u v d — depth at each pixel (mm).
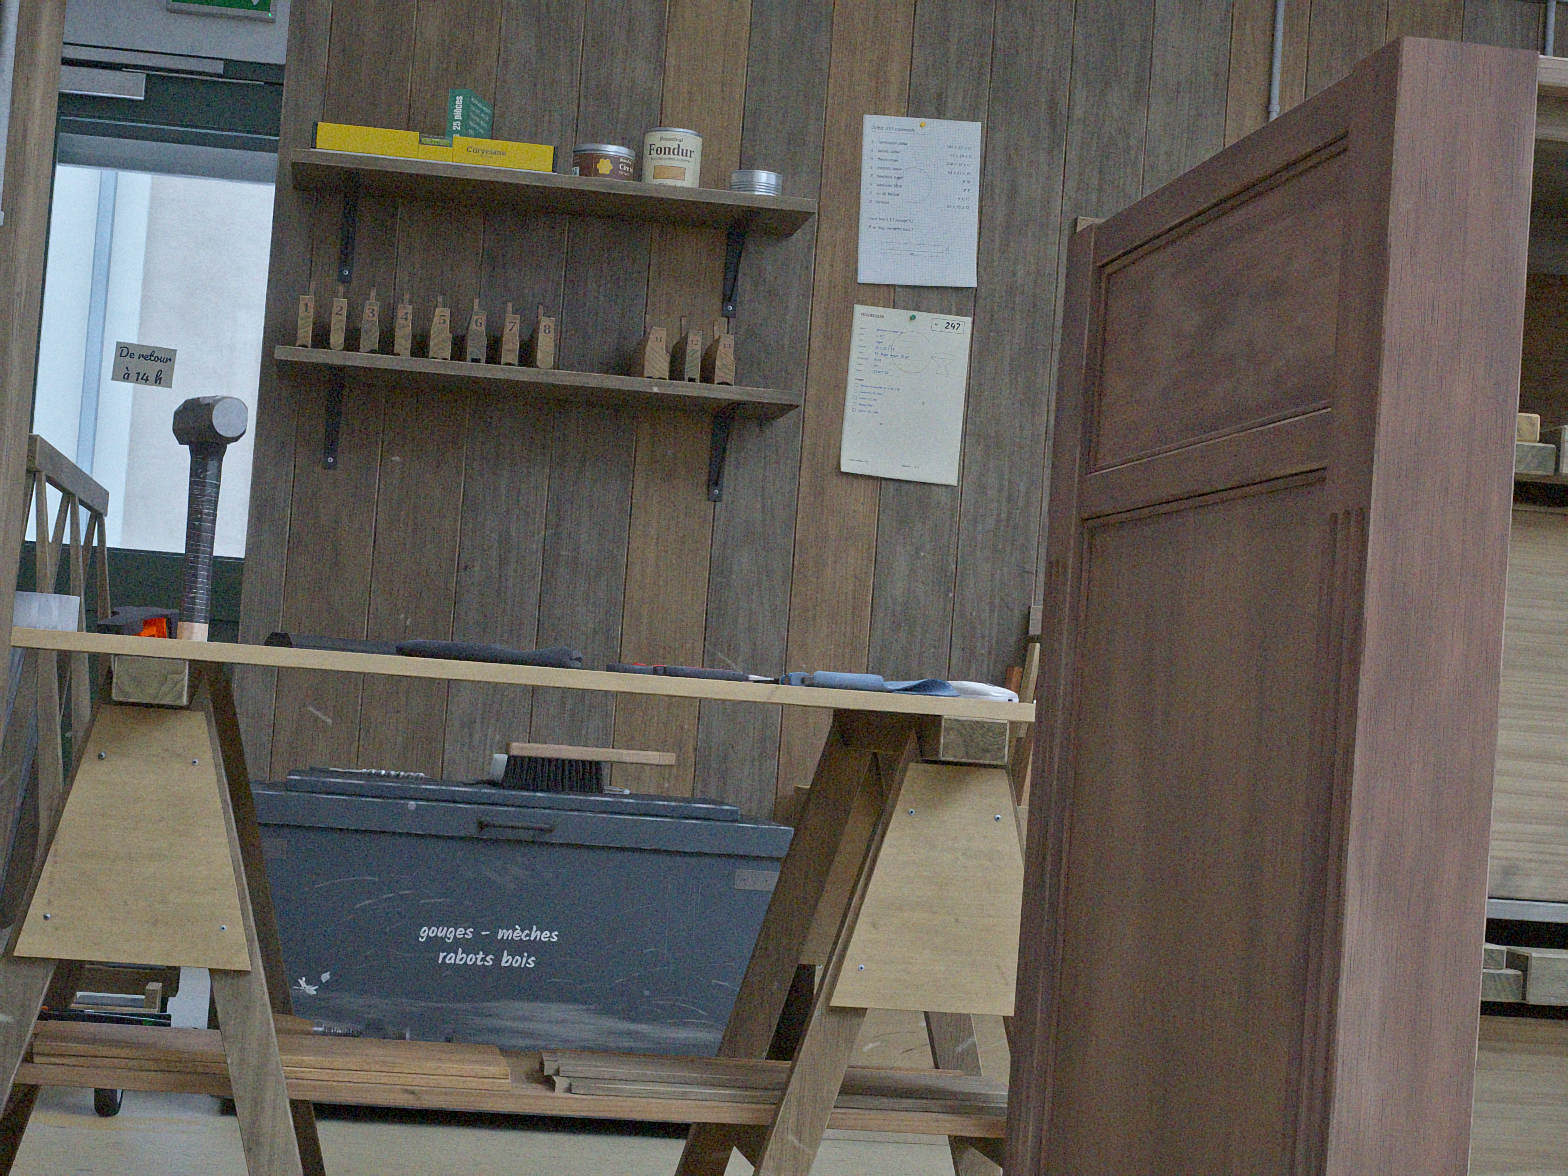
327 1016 4507
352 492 5028
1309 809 1239
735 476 5125
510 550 5064
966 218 5199
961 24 5210
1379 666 1191
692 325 5123
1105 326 1687
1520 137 1207
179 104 7400
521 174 4816
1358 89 1249
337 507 5023
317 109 5039
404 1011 4524
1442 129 1202
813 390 5150
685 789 5095
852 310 5165
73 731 4971
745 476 5128
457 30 5079
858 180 5174
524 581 5066
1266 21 5293
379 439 5037
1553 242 1539
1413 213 1199
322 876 4512
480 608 5054
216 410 3130
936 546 5174
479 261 5072
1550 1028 1273
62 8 2752
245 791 3349
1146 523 1567
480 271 5076
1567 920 1266
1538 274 1560
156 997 4397
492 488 5063
